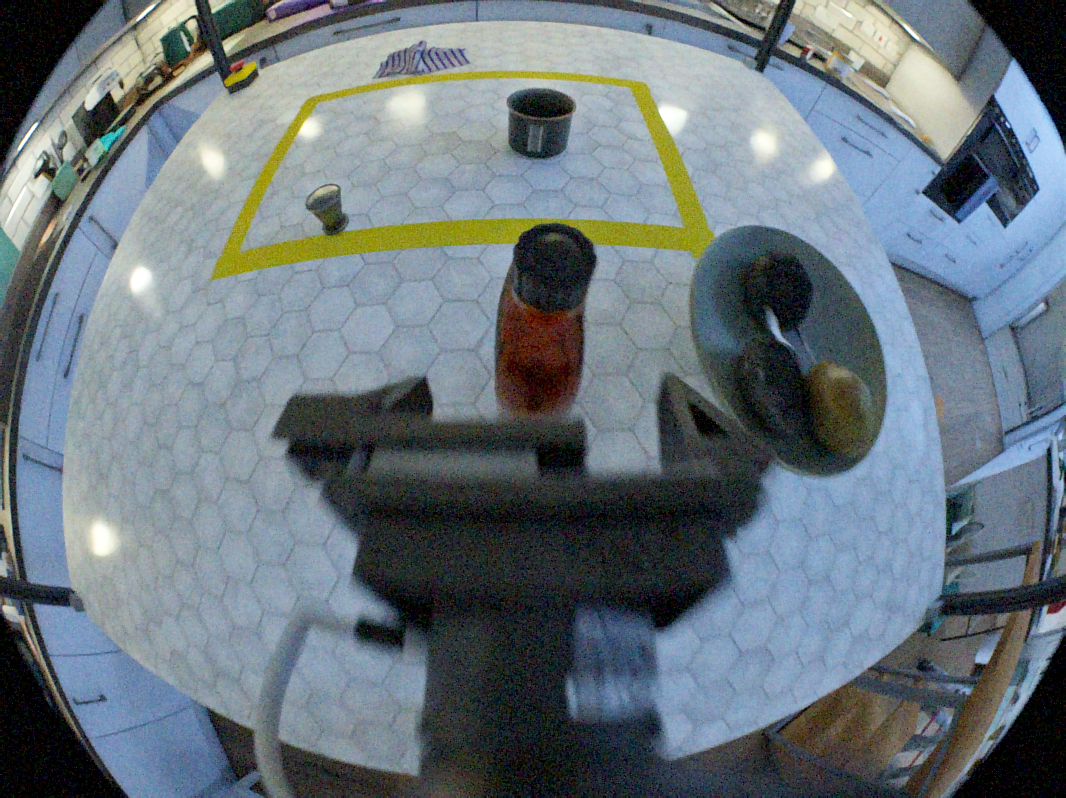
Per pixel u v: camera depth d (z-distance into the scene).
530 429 0.093
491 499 0.080
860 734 0.600
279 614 0.263
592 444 0.335
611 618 0.069
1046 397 1.266
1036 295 0.794
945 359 1.469
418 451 0.092
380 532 0.077
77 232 0.371
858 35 0.669
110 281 0.355
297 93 0.502
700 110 0.524
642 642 0.070
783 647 0.280
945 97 0.490
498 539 0.077
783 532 0.319
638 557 0.073
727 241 0.345
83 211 0.363
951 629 0.913
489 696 0.056
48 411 0.333
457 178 0.421
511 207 0.409
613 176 0.438
